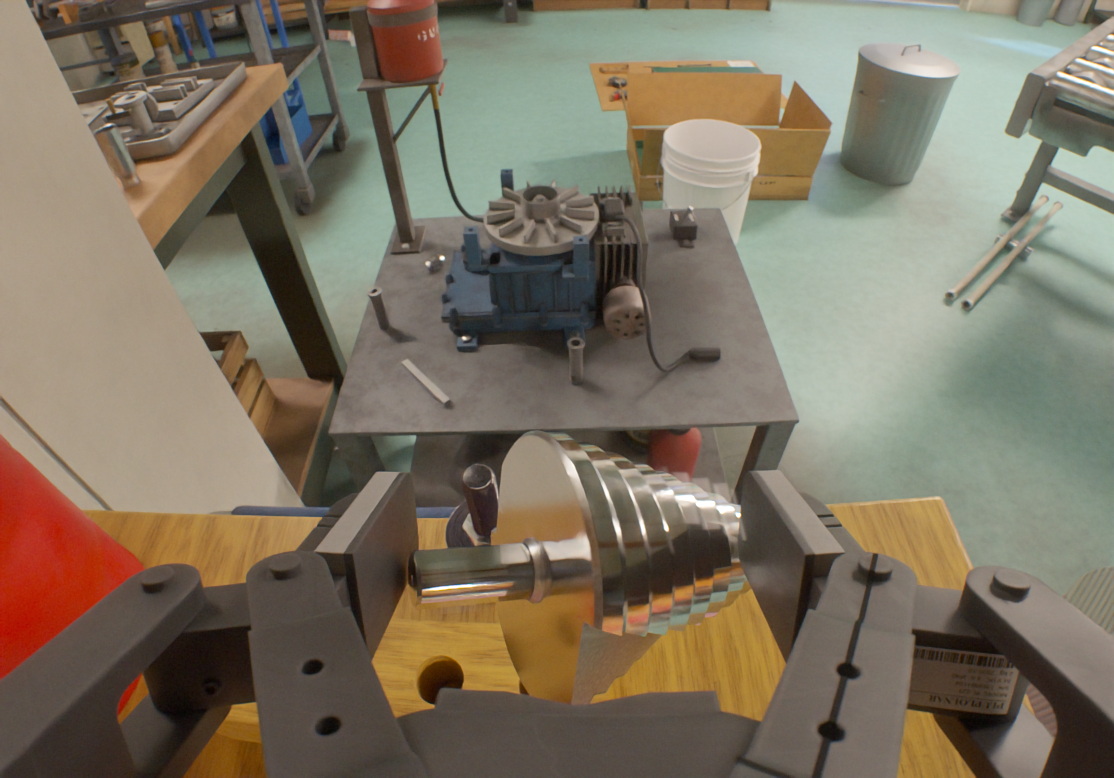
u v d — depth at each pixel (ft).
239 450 2.054
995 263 6.241
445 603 0.379
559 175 7.852
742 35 12.133
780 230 6.779
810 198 7.265
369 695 0.178
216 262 6.930
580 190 7.551
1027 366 5.120
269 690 0.177
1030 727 0.232
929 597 0.264
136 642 0.219
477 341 2.805
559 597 0.371
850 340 5.475
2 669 0.597
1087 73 4.062
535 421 2.480
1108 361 5.102
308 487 3.920
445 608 0.889
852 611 0.236
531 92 10.010
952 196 7.275
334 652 0.198
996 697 0.233
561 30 12.646
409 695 0.665
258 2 7.930
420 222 3.581
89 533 0.794
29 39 1.108
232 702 0.264
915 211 7.023
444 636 0.715
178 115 2.564
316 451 4.087
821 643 0.195
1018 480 4.282
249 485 2.111
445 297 2.806
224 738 0.753
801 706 0.167
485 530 0.766
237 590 0.287
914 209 7.056
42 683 0.191
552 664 0.377
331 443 4.370
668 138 6.202
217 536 0.985
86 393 1.322
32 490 0.689
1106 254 6.321
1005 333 5.442
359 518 0.341
